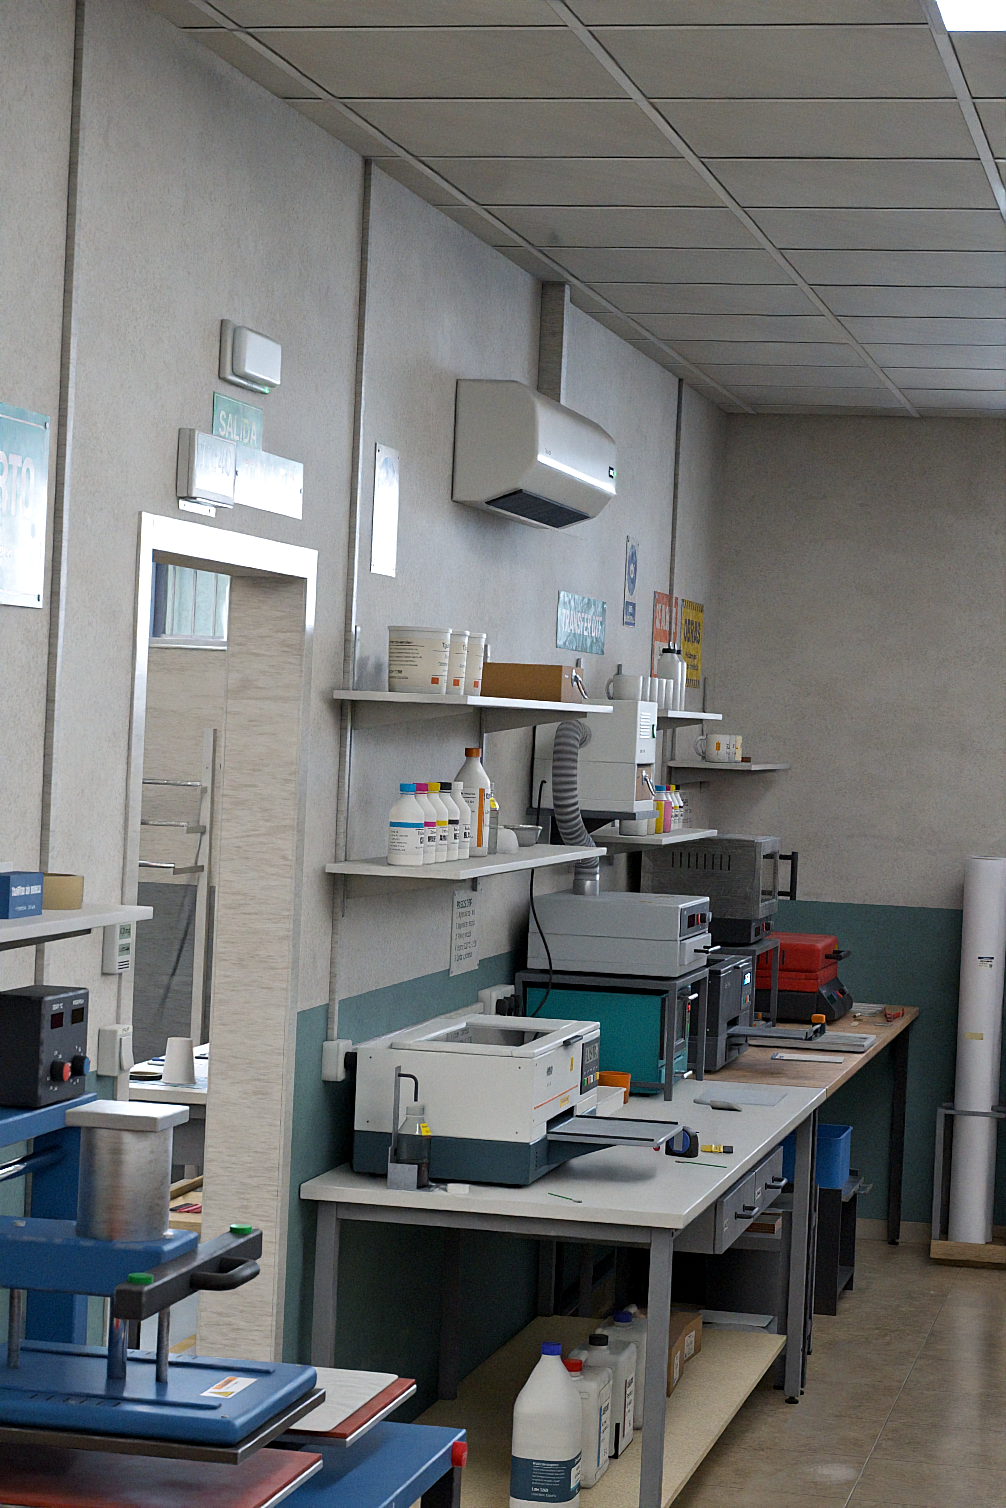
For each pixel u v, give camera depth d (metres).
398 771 7.116
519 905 8.441
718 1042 8.874
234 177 5.755
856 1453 8.029
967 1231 10.963
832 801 11.484
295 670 6.315
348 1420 4.328
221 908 6.349
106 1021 5.287
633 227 7.367
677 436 10.514
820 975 10.541
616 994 8.245
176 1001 12.038
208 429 5.674
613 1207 6.341
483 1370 7.980
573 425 7.835
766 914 10.055
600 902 8.239
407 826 6.526
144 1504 3.826
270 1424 3.908
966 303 8.402
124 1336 3.986
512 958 8.386
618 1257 9.431
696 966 8.511
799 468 11.510
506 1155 6.516
